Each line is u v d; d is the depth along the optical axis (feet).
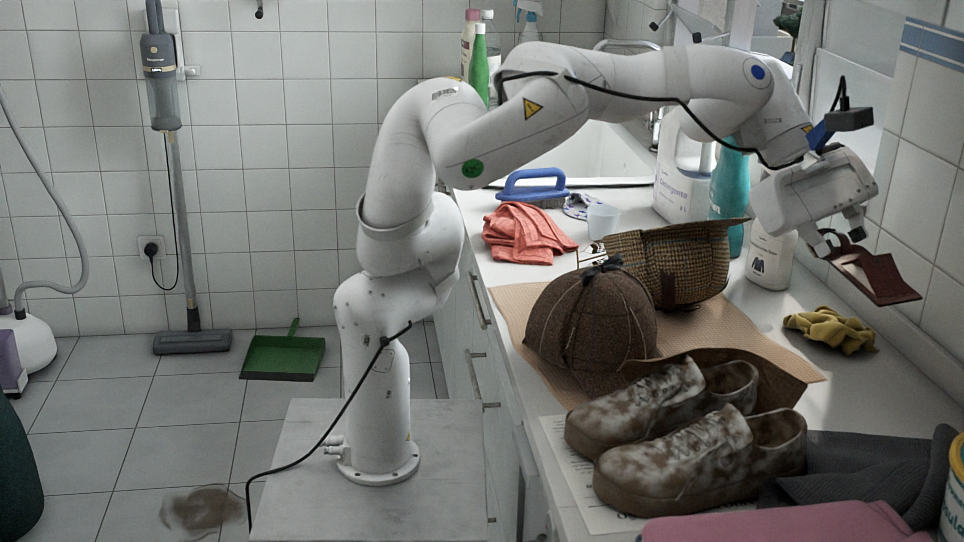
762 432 3.743
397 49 9.874
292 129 10.063
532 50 3.617
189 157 10.029
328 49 9.772
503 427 5.648
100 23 9.353
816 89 6.055
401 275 4.245
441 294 4.372
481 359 6.551
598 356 4.168
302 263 10.715
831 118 3.788
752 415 3.976
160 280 10.554
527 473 4.452
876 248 4.983
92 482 8.277
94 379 9.851
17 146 9.729
